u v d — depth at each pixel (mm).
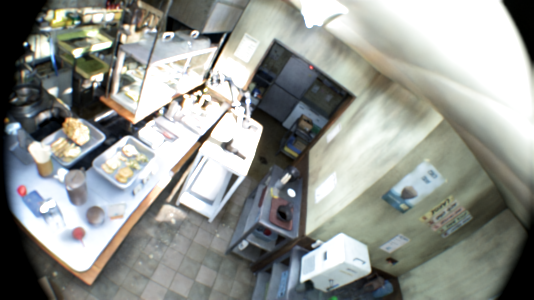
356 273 1376
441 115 1032
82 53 1894
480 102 332
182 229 2150
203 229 2302
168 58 1391
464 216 1358
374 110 1850
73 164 1070
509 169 472
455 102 524
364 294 1801
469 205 1296
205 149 1849
